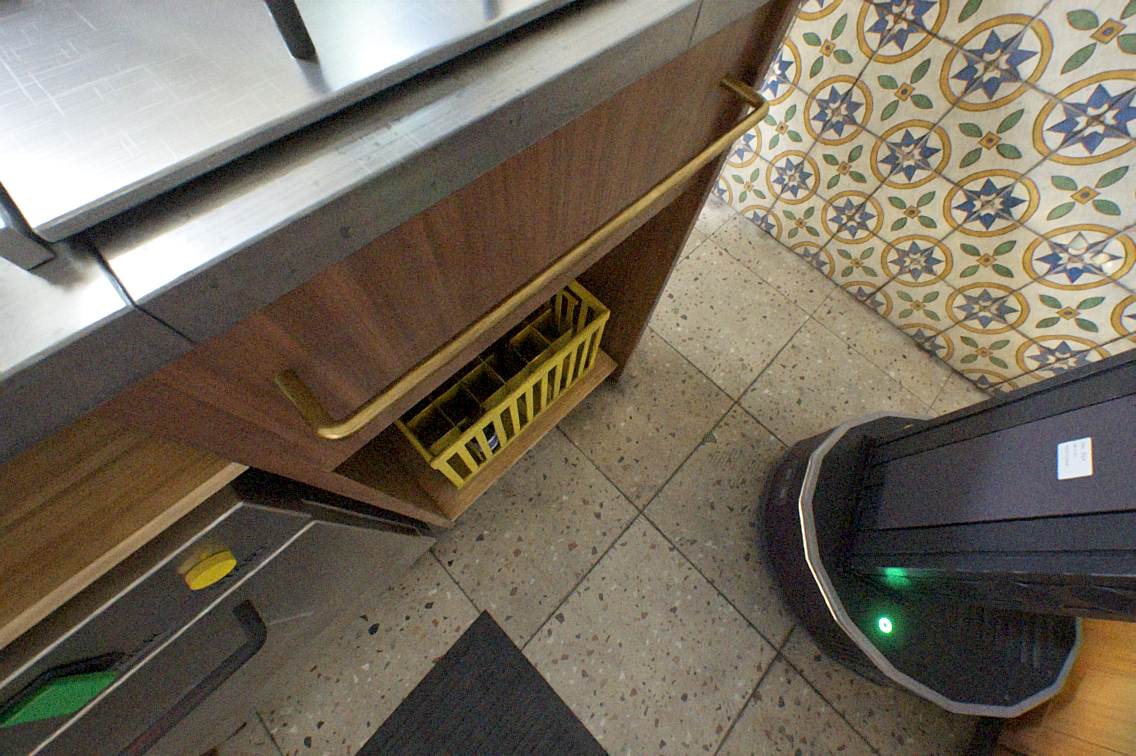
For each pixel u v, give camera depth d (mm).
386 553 620
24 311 140
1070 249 891
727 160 1331
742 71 406
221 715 569
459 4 213
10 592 229
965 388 1207
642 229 662
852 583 737
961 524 575
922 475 671
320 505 414
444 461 683
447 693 824
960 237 1017
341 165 177
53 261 148
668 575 945
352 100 185
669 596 927
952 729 867
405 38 198
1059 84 764
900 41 878
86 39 180
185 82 174
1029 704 683
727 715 847
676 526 989
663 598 925
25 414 143
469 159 210
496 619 884
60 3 189
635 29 236
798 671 888
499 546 942
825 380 1182
